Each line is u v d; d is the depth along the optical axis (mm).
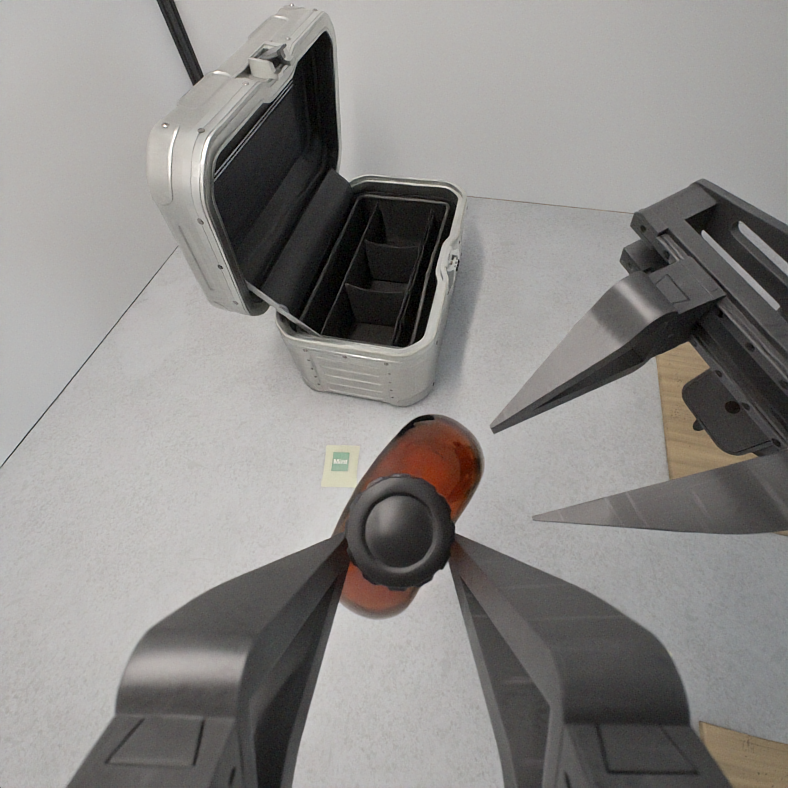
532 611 72
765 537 435
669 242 144
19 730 379
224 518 478
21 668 407
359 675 389
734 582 414
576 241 710
